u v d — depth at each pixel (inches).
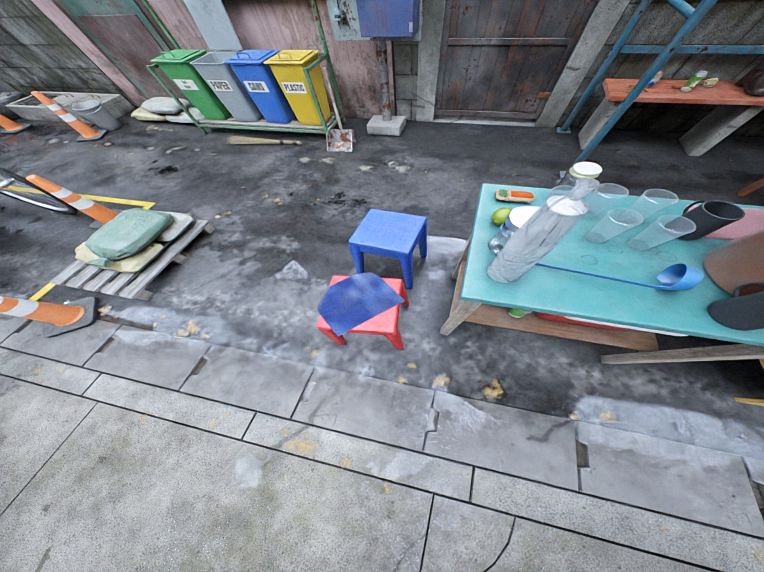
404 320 51.04
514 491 35.65
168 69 78.78
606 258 23.72
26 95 118.35
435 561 32.26
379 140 90.38
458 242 61.85
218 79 78.84
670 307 20.70
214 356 48.82
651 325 19.99
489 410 41.39
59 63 103.17
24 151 99.05
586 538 32.73
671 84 66.73
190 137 98.67
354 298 35.83
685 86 63.09
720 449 37.11
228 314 53.83
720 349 27.75
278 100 82.65
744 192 64.57
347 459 38.65
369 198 72.80
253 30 79.04
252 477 38.02
